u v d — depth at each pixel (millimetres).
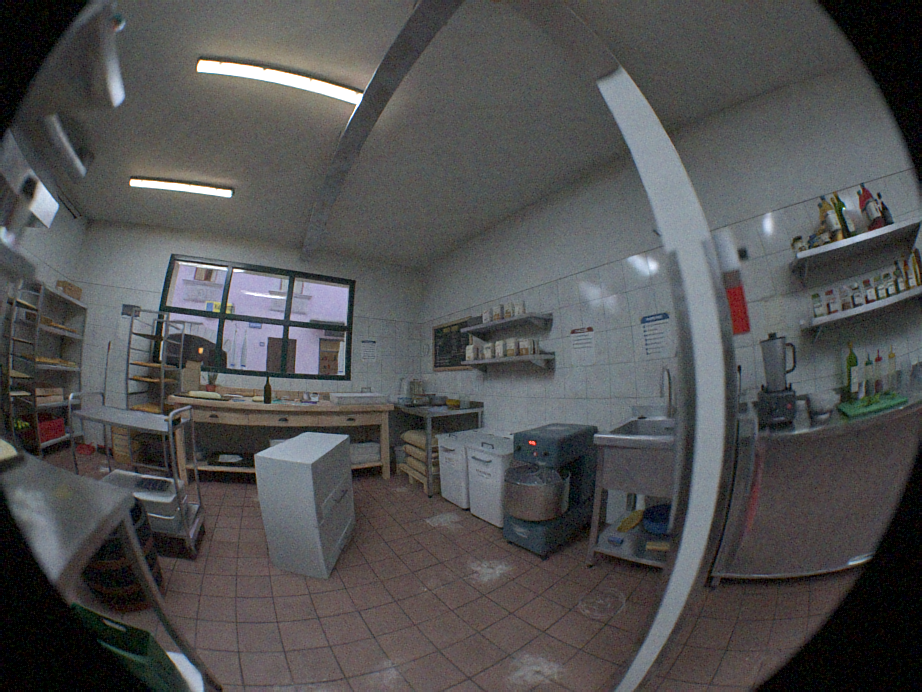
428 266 4292
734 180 1102
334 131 1641
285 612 679
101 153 862
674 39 727
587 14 769
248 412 2208
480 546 1516
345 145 1575
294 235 3087
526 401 2460
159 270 2227
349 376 3504
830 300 522
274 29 763
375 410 2910
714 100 1012
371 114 1347
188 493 1482
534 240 2591
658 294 1597
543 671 436
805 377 713
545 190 2414
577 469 1633
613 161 1895
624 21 743
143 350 1833
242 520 1415
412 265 4251
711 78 860
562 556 1283
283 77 1053
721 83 854
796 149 651
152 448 1791
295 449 1396
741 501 610
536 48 1050
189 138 1281
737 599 360
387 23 898
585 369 2019
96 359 1524
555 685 346
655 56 894
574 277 2191
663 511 1205
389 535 1644
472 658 559
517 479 1739
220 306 2715
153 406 1745
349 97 1304
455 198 2583
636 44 862
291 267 3292
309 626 635
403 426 3791
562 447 1485
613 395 1791
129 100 656
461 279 3527
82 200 1144
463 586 1090
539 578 1099
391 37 989
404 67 1051
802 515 321
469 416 3095
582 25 489
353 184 2281
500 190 2449
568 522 1424
